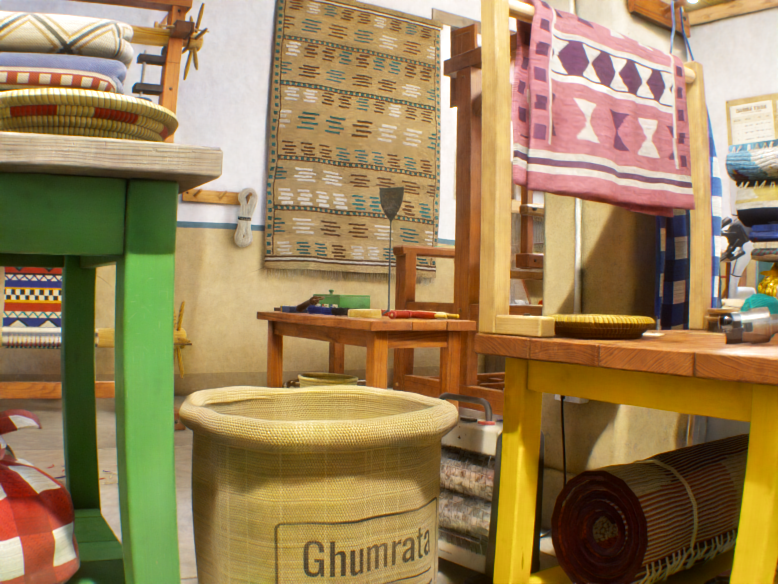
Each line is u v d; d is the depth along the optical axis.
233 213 4.138
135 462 0.722
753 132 5.064
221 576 0.902
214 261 4.085
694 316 1.445
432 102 4.805
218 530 0.901
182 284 3.987
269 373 2.965
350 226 4.489
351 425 0.871
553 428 1.788
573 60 1.204
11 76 0.858
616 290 1.628
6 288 2.906
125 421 0.719
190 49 3.270
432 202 4.806
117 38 0.934
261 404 1.130
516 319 1.080
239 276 4.166
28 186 0.665
